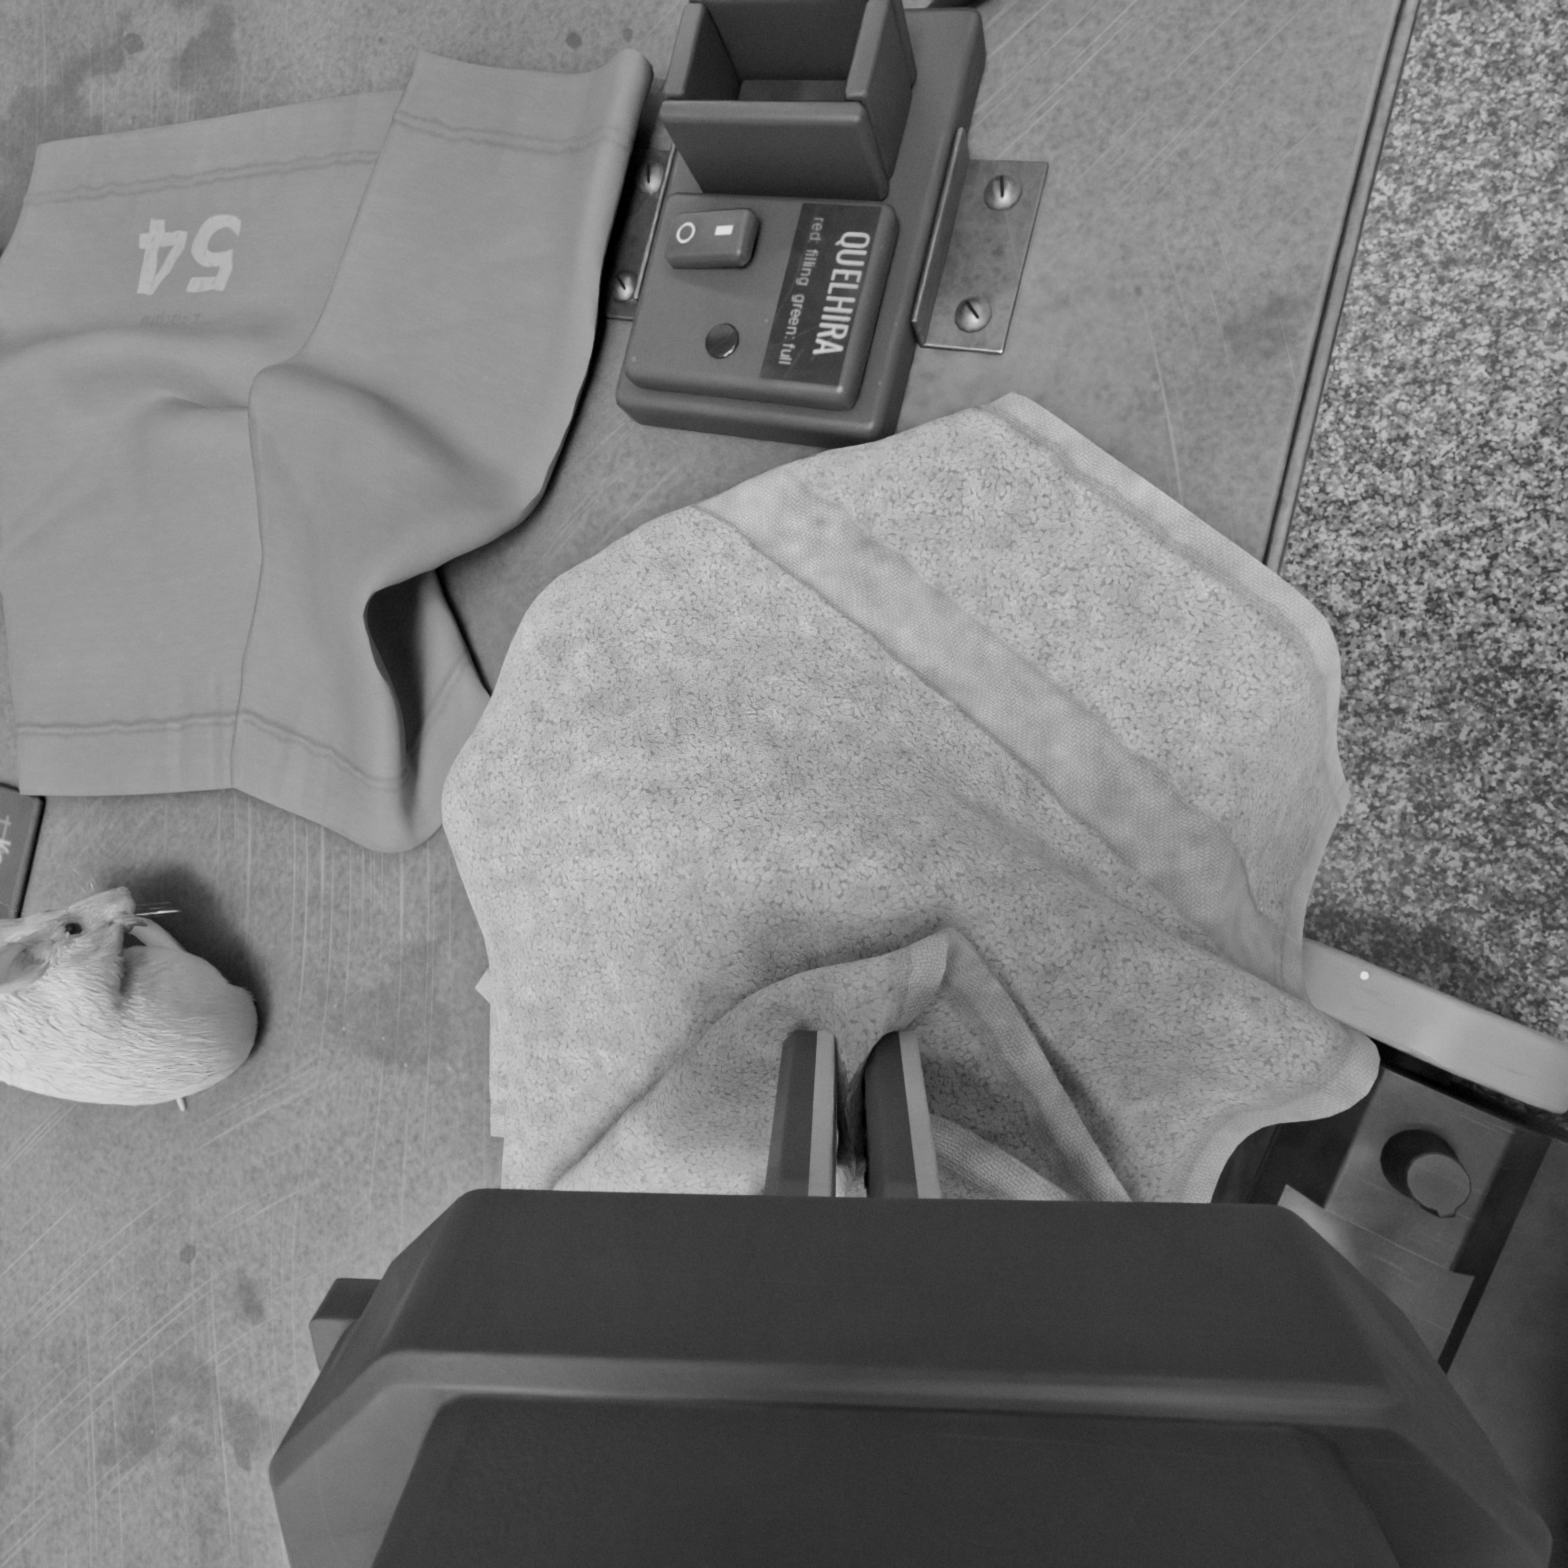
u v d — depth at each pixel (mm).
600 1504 81
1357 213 227
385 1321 101
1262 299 231
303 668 300
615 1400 90
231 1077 305
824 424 246
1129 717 230
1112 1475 82
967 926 197
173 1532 298
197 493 318
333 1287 116
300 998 299
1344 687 897
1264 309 231
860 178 236
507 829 242
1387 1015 703
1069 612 236
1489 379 881
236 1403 295
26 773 332
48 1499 314
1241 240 234
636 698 240
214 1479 295
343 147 318
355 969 294
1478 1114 663
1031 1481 82
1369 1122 682
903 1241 104
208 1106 307
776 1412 88
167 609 325
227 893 311
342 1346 107
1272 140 233
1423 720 876
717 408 255
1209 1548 76
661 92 286
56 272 353
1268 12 236
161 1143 311
